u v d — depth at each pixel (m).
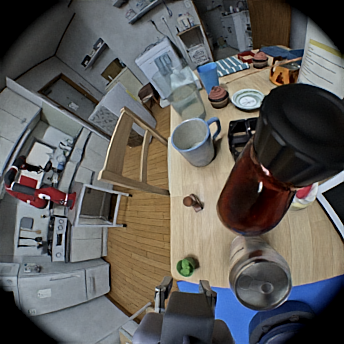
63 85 1.318
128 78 1.663
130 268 0.978
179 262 0.181
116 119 1.090
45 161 1.109
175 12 0.675
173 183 0.278
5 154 0.457
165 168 1.225
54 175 1.097
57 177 1.134
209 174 0.236
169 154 0.657
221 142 0.246
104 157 1.619
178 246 0.212
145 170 0.513
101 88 1.996
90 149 1.407
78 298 0.579
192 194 0.225
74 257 0.844
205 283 0.092
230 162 0.220
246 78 0.266
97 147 1.520
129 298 0.814
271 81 0.207
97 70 1.563
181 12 0.673
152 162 1.374
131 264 0.993
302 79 0.098
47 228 0.904
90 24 0.623
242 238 0.127
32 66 0.625
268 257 0.061
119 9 0.547
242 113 0.239
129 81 1.728
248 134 0.189
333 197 0.068
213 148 0.216
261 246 0.080
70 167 1.102
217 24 1.398
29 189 0.503
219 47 1.730
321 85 0.067
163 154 1.321
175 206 0.252
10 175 0.414
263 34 0.621
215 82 0.263
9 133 0.483
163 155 1.315
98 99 2.039
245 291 0.055
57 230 0.798
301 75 0.096
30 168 0.736
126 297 0.836
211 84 0.271
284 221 0.127
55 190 0.713
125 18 0.688
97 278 0.895
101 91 2.072
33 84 0.753
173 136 0.217
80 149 1.221
